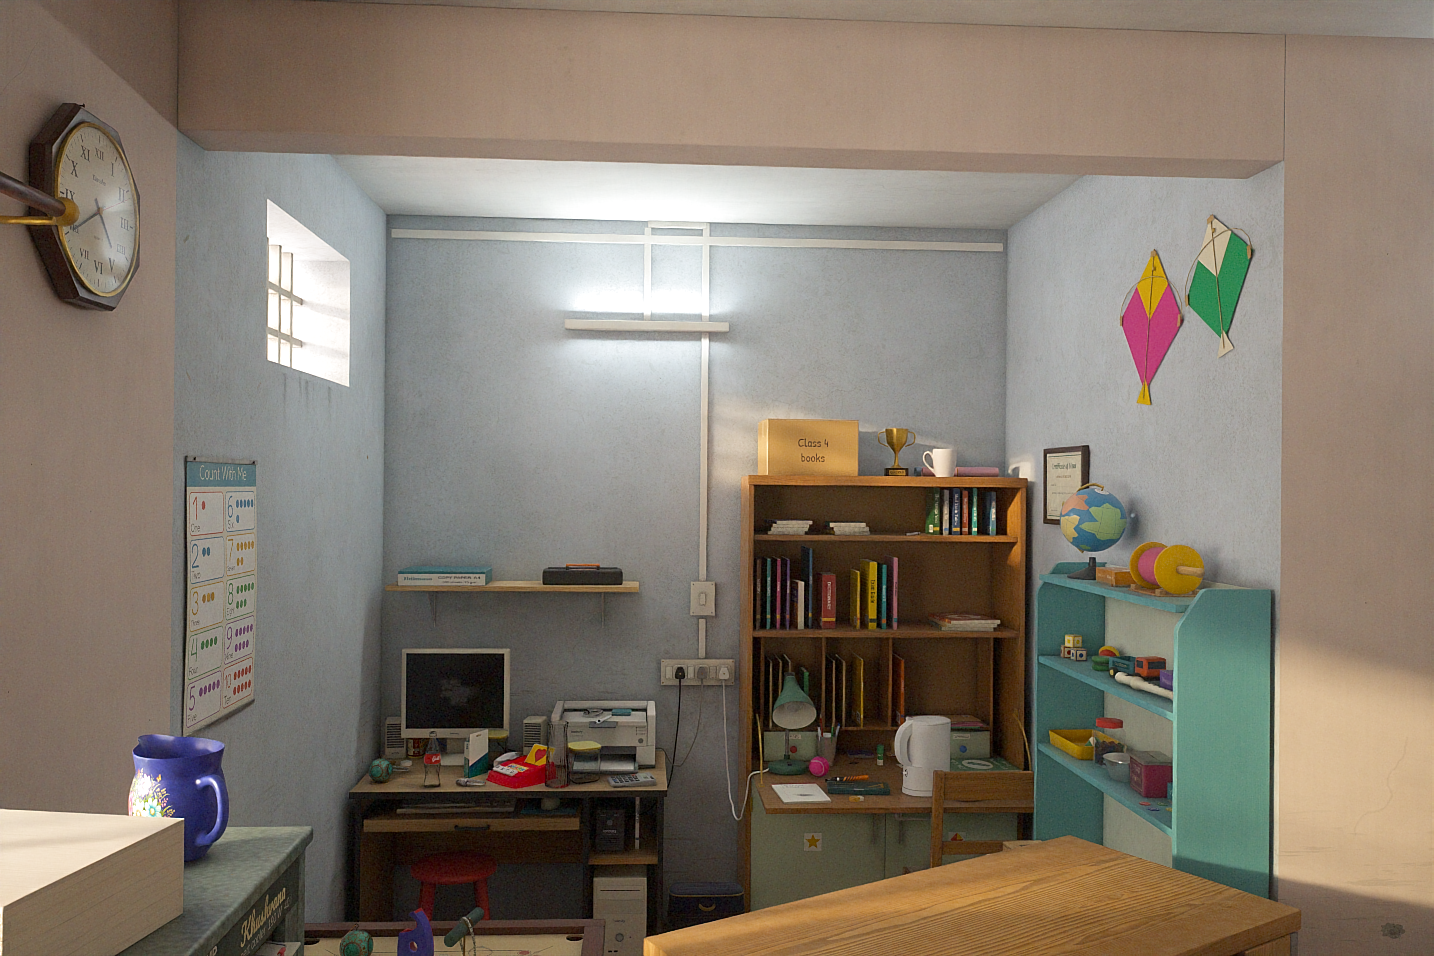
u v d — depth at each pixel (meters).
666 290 4.197
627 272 4.188
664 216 4.121
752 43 2.359
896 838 3.907
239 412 2.657
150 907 1.062
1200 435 2.777
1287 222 2.427
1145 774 2.699
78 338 1.902
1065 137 2.398
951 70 2.384
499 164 3.473
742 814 3.900
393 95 2.315
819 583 4.040
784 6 2.311
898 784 3.733
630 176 3.592
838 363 4.234
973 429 4.264
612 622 4.182
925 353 4.254
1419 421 2.443
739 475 4.211
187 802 1.246
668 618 4.194
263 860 1.273
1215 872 2.426
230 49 2.296
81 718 1.926
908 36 2.379
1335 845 2.429
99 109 1.967
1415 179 2.444
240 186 2.650
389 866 4.037
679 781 4.195
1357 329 2.435
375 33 2.313
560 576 3.991
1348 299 2.434
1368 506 2.436
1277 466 2.439
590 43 2.339
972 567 4.242
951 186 3.673
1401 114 2.442
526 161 3.438
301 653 3.160
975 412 4.265
